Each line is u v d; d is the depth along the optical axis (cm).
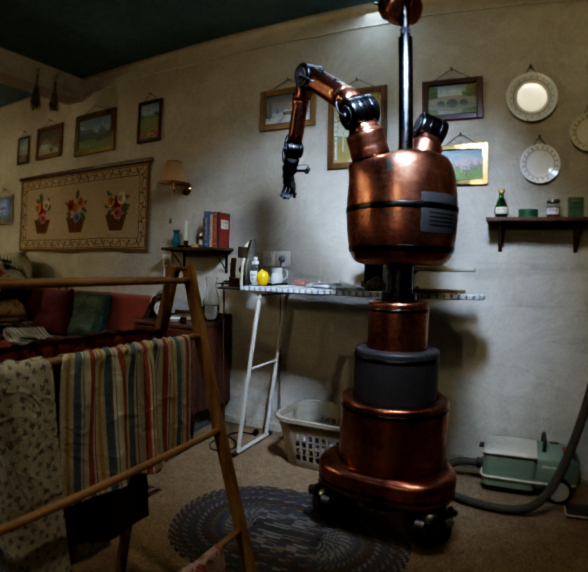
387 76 239.0
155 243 312.4
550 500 178.6
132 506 113.2
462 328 225.1
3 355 79.6
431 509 145.5
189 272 116.9
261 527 165.1
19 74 292.8
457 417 226.4
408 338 157.9
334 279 255.0
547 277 206.9
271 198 271.6
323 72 169.4
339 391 254.8
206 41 287.1
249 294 279.5
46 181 365.8
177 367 106.9
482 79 216.4
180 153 301.7
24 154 381.3
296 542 155.7
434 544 145.1
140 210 317.1
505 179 214.4
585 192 198.3
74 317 311.9
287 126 264.2
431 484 146.8
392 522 169.6
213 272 291.1
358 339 249.4
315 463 217.6
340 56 250.6
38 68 305.9
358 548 152.1
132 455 96.3
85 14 246.5
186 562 141.5
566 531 155.6
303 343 264.1
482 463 202.0
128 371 94.4
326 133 255.4
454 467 220.8
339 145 251.3
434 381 158.9
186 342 110.0
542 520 165.5
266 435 260.7
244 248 280.5
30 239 377.2
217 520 169.0
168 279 109.3
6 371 68.4
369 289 204.6
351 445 159.7
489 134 217.0
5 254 361.8
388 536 159.5
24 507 70.8
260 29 270.8
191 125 297.4
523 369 212.2
